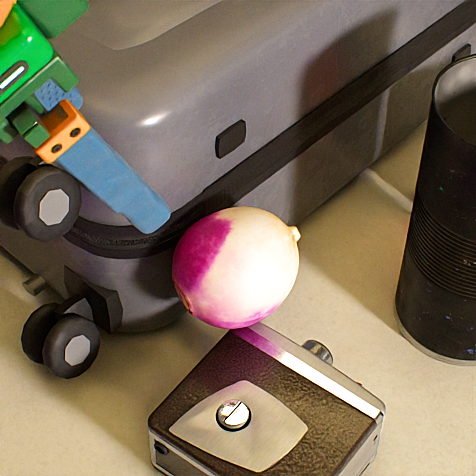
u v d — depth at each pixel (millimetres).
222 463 626
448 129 614
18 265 801
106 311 707
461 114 697
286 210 781
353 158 822
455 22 831
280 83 681
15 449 690
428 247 686
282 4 668
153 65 622
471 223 644
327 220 837
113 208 462
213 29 647
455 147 617
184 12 655
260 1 668
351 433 638
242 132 670
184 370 737
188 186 662
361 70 756
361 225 834
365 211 845
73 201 613
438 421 710
